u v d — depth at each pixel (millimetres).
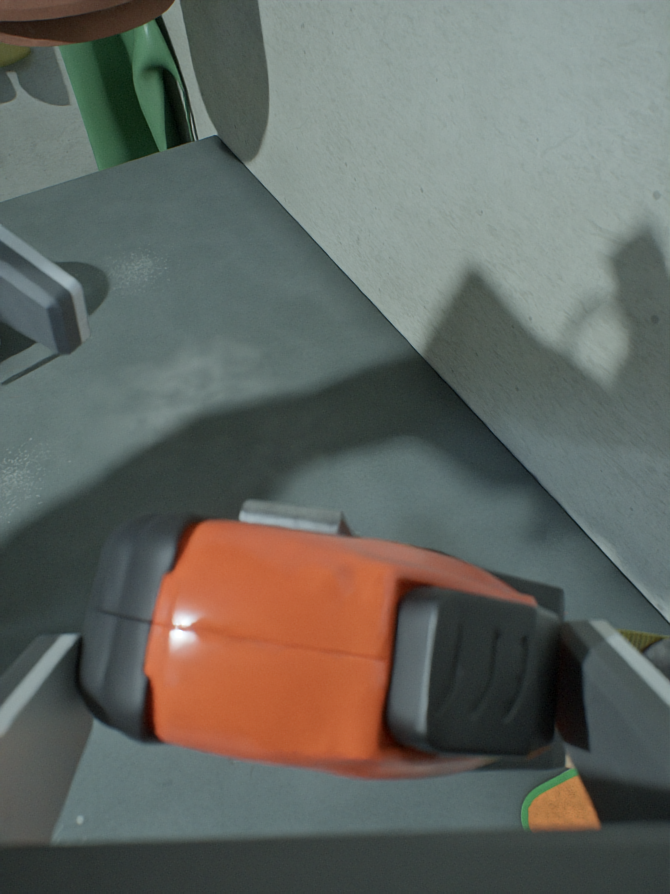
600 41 350
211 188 937
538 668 101
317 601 94
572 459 529
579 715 110
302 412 658
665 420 420
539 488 581
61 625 533
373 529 568
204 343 732
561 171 413
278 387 682
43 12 596
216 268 818
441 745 89
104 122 1164
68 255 858
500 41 415
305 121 725
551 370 506
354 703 91
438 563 108
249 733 91
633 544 503
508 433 604
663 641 144
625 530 504
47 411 684
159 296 791
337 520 119
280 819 435
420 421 639
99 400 689
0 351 749
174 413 669
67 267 842
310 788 445
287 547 99
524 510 568
